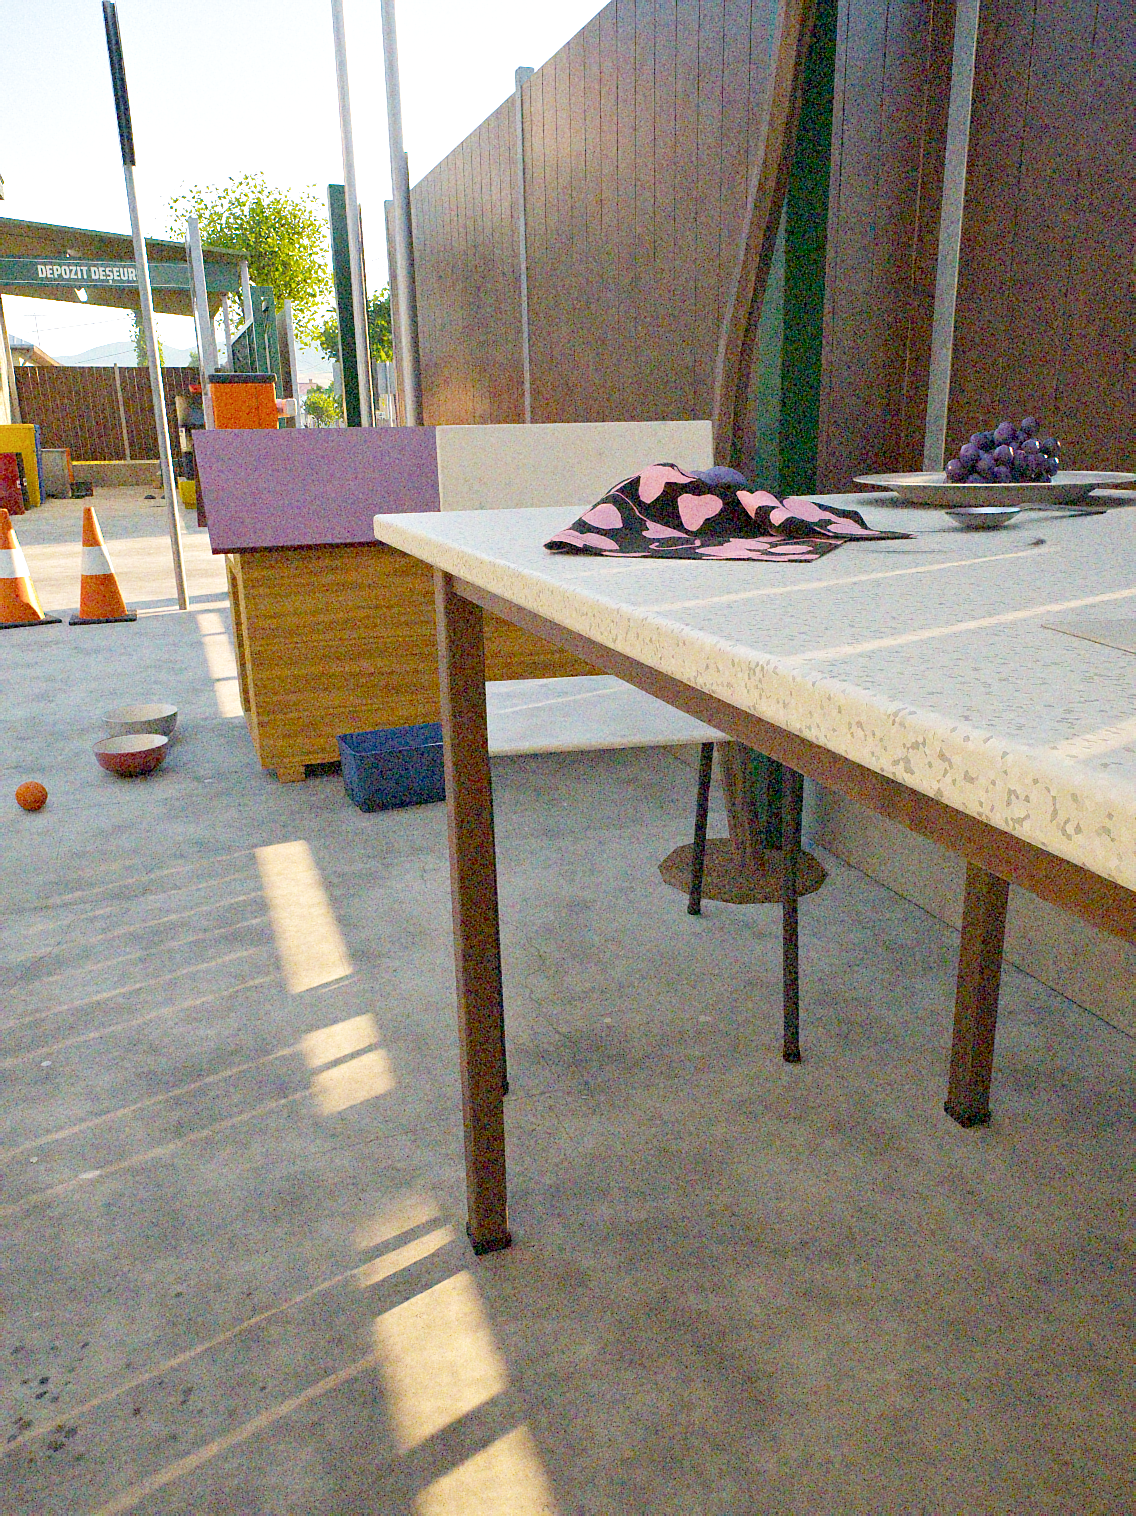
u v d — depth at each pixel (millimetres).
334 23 4505
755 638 393
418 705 2775
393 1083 1461
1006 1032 1555
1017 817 258
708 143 2403
